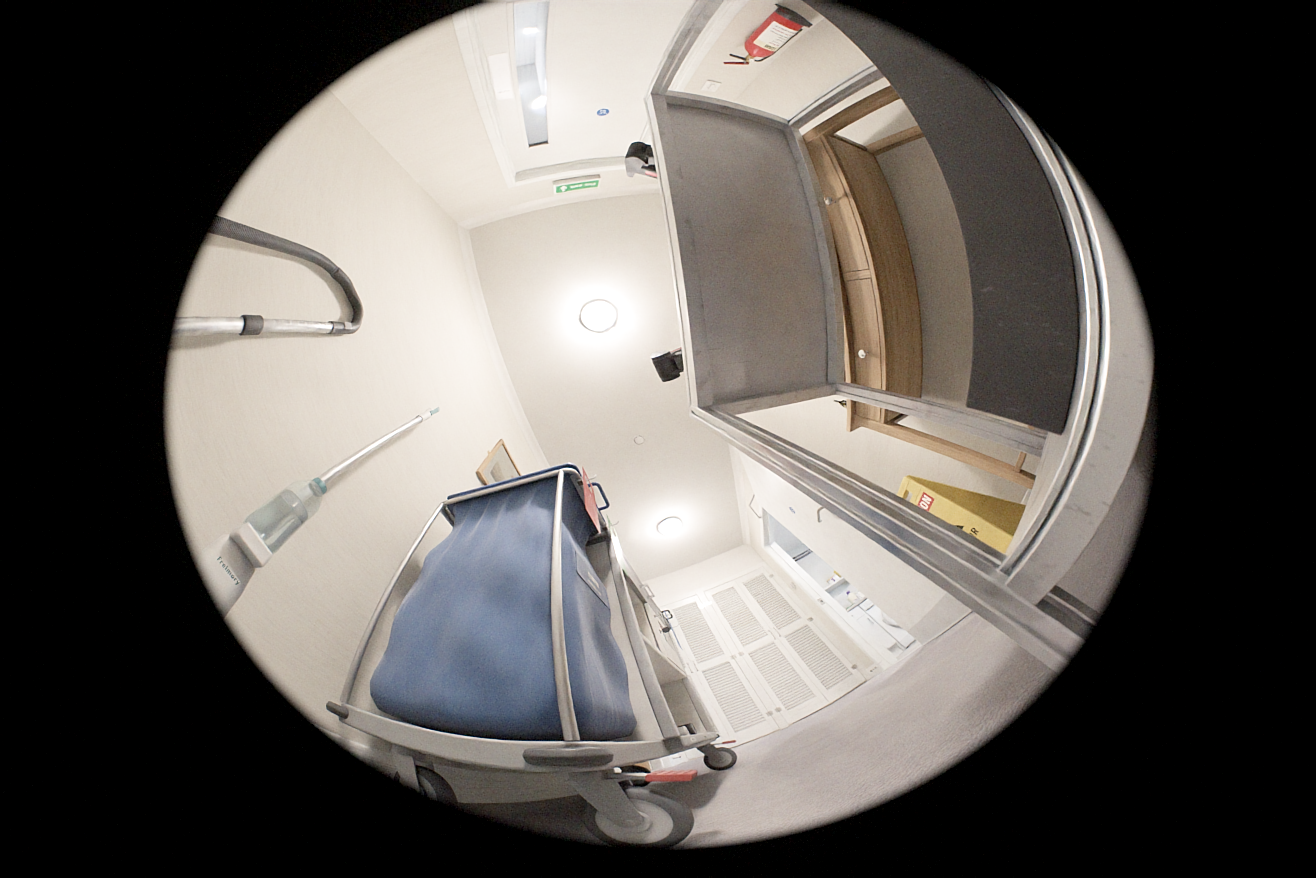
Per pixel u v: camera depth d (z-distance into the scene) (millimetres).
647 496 2729
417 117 327
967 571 99
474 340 1635
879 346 669
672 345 2360
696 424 2643
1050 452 101
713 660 1844
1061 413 67
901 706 169
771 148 474
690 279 507
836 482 252
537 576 383
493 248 1701
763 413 2097
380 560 400
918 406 456
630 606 564
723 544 3279
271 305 186
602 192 1759
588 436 2384
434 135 504
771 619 2170
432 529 675
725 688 1502
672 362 752
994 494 532
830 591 2813
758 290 592
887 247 565
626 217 1913
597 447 2436
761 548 3005
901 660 828
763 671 1587
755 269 574
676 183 433
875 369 714
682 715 514
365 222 483
